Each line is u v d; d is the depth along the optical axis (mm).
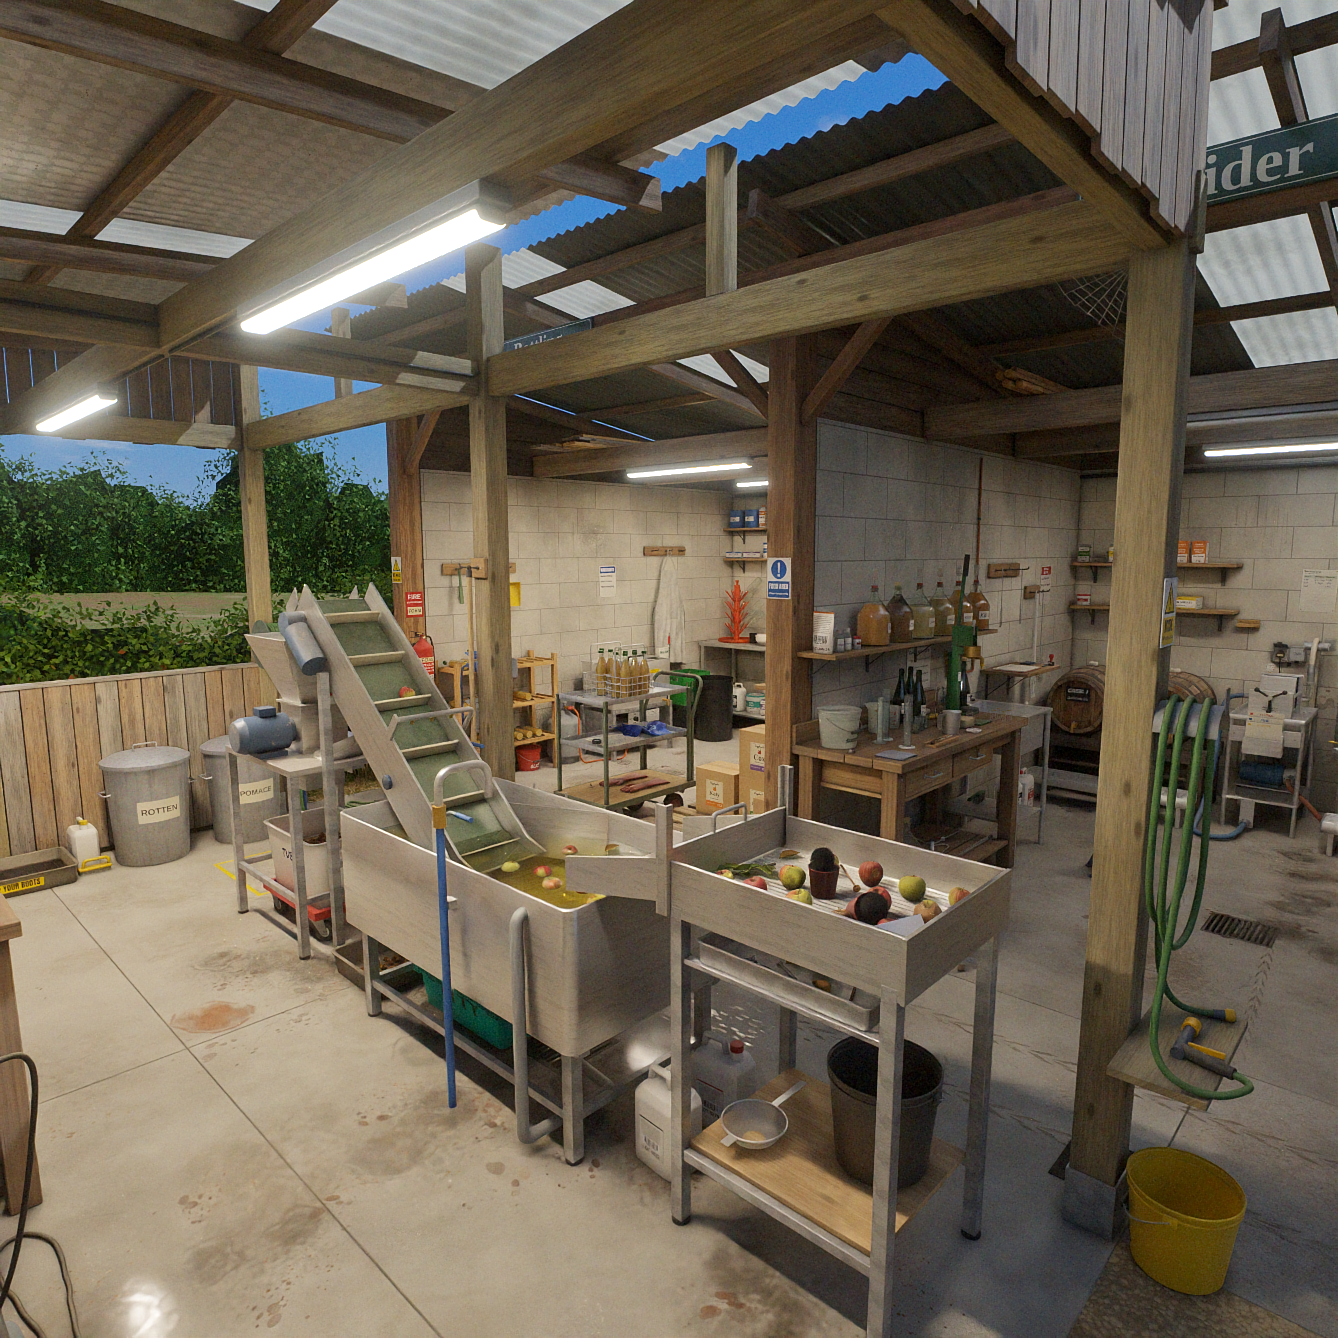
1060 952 3971
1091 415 4341
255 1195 2466
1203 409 3999
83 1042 3242
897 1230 2023
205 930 4232
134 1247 2269
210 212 3536
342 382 4781
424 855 2917
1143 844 2142
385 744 3451
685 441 6227
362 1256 2251
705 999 2990
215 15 2177
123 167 3037
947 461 5221
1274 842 5436
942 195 3691
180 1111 2842
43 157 2917
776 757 4322
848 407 4399
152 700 5458
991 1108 2854
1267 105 2902
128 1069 3074
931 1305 2095
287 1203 2437
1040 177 3488
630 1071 3079
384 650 3907
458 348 6407
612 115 1373
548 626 7739
